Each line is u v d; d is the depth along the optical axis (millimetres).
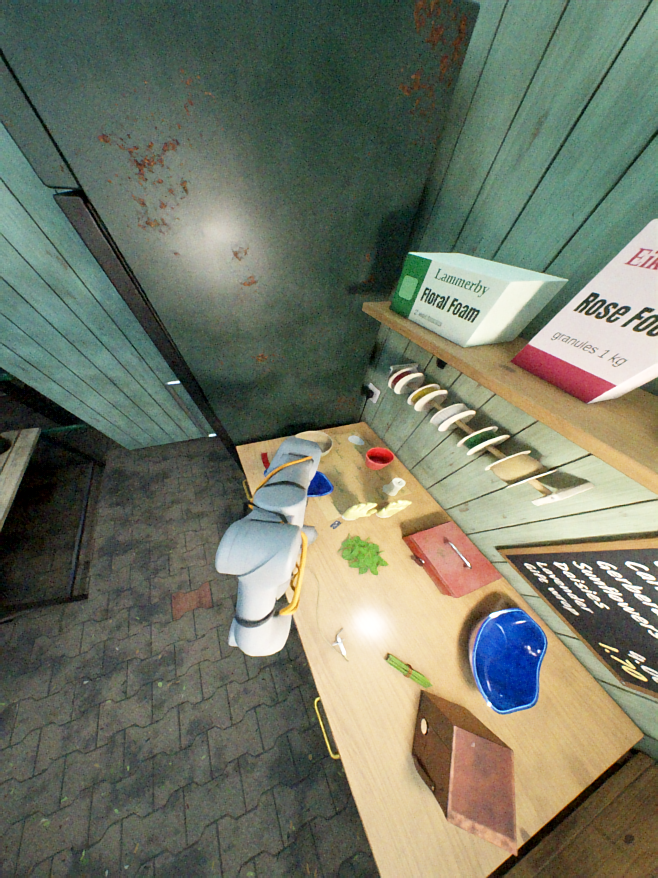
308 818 873
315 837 849
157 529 1552
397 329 476
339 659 578
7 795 866
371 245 541
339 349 790
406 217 514
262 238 471
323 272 561
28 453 1275
